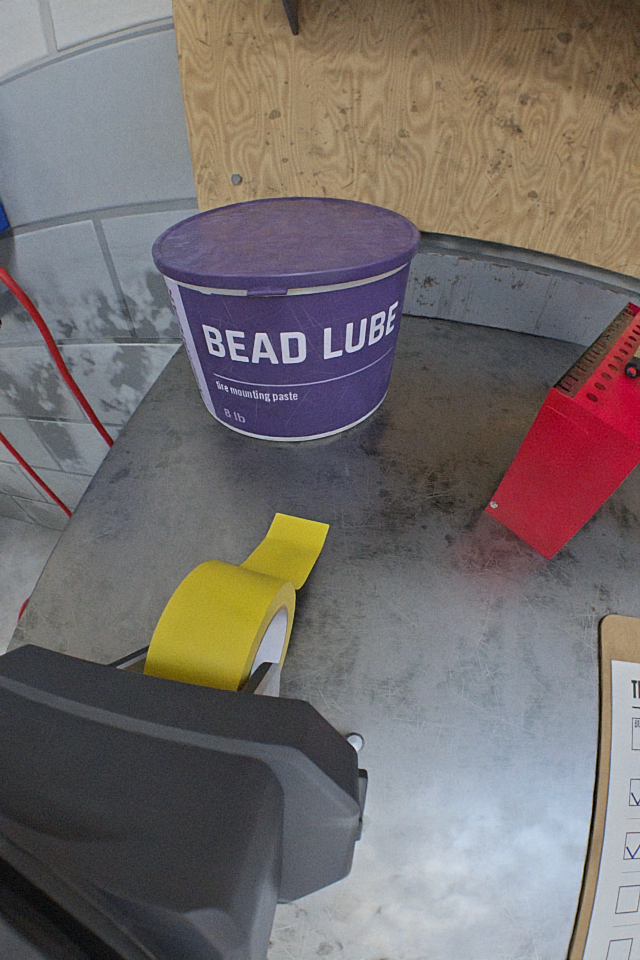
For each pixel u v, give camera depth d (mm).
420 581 236
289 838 69
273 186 341
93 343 566
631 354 208
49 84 252
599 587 230
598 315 381
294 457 297
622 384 184
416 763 172
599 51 180
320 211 277
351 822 69
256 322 218
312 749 76
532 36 188
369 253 215
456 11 186
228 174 333
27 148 310
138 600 224
